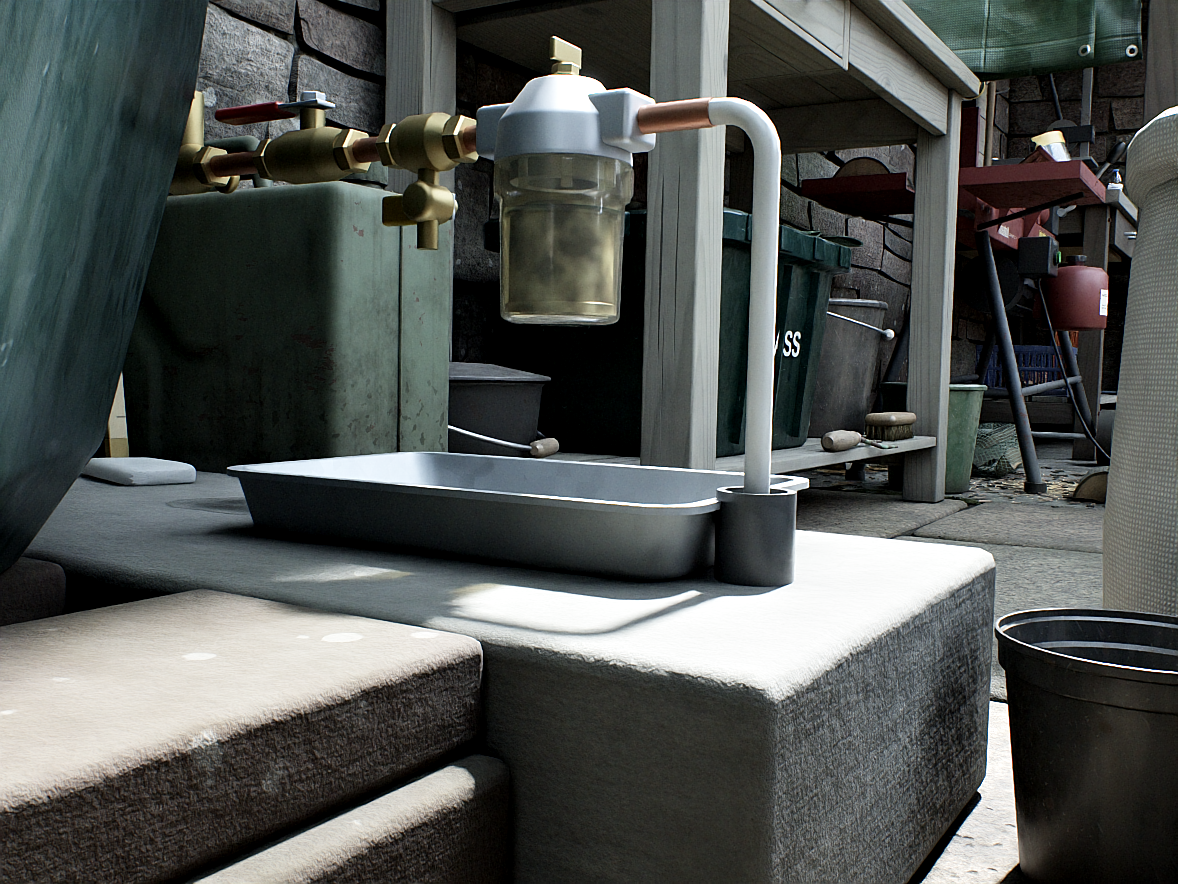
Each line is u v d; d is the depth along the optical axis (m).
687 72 1.295
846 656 0.451
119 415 1.043
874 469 3.016
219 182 0.761
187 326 1.083
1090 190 2.449
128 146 0.469
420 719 0.404
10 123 0.304
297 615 0.463
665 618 0.474
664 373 1.327
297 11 1.461
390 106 1.527
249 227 1.032
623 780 0.411
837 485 2.633
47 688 0.353
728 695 0.388
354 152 0.687
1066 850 0.539
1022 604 1.282
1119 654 0.625
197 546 0.630
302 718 0.354
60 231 0.389
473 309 1.802
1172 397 0.673
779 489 0.575
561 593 0.521
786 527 0.552
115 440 1.038
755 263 0.555
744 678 0.390
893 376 2.739
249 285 1.036
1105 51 2.292
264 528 0.671
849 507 2.189
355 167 0.690
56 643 0.409
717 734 0.390
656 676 0.404
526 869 0.435
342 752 0.370
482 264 1.814
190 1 0.548
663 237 1.320
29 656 0.390
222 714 0.333
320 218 0.986
